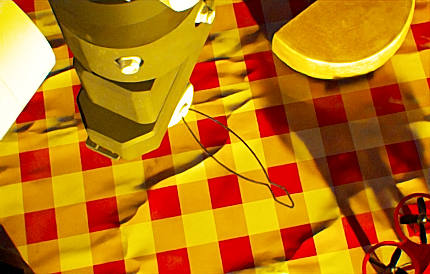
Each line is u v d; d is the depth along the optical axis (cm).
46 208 75.2
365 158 76.7
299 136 77.7
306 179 76.0
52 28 82.5
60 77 80.4
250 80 80.0
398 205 72.4
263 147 77.3
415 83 79.6
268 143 77.4
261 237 73.9
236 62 80.8
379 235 73.9
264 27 82.2
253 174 76.2
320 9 79.4
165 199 75.4
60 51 81.5
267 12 82.9
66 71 80.6
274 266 72.9
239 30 82.1
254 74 80.2
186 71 59.0
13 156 77.2
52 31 82.4
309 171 76.3
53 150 77.4
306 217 74.6
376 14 79.1
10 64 37.1
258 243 73.7
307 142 77.4
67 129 78.2
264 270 72.8
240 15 82.8
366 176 76.0
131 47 48.1
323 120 78.3
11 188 76.0
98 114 57.4
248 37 81.8
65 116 78.8
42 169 76.7
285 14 82.8
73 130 78.2
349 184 75.8
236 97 79.3
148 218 74.7
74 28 47.6
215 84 79.9
